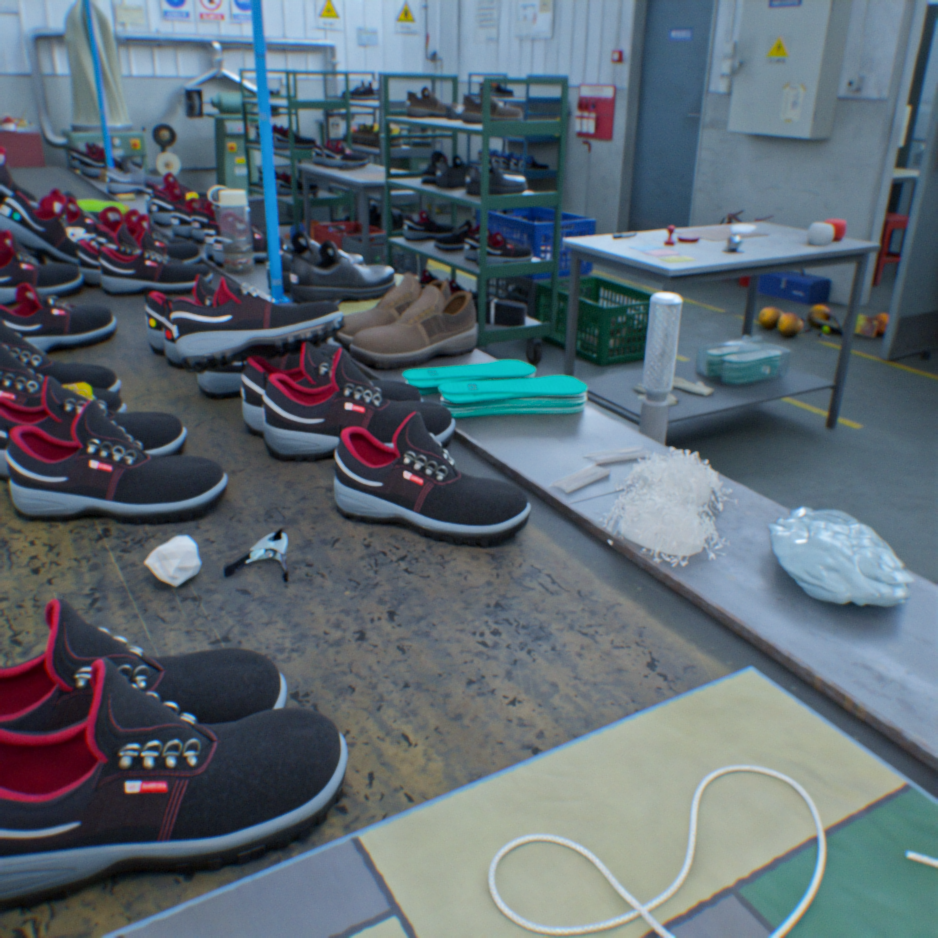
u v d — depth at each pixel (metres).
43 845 0.639
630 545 1.155
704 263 2.963
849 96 5.394
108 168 4.142
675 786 0.780
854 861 0.709
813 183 5.708
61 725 0.728
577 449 1.478
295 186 5.772
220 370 1.640
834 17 5.206
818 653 0.966
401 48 8.783
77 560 1.116
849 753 0.823
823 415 3.804
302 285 2.237
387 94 4.435
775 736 0.842
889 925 0.656
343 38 8.469
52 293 2.321
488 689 0.899
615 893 0.677
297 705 0.871
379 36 8.635
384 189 4.936
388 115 4.476
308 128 8.580
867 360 4.562
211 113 7.790
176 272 2.395
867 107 5.286
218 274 2.655
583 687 0.905
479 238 4.214
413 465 1.168
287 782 0.697
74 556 1.125
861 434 3.610
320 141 8.487
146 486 1.190
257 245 2.780
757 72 5.695
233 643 0.962
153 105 7.828
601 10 7.129
